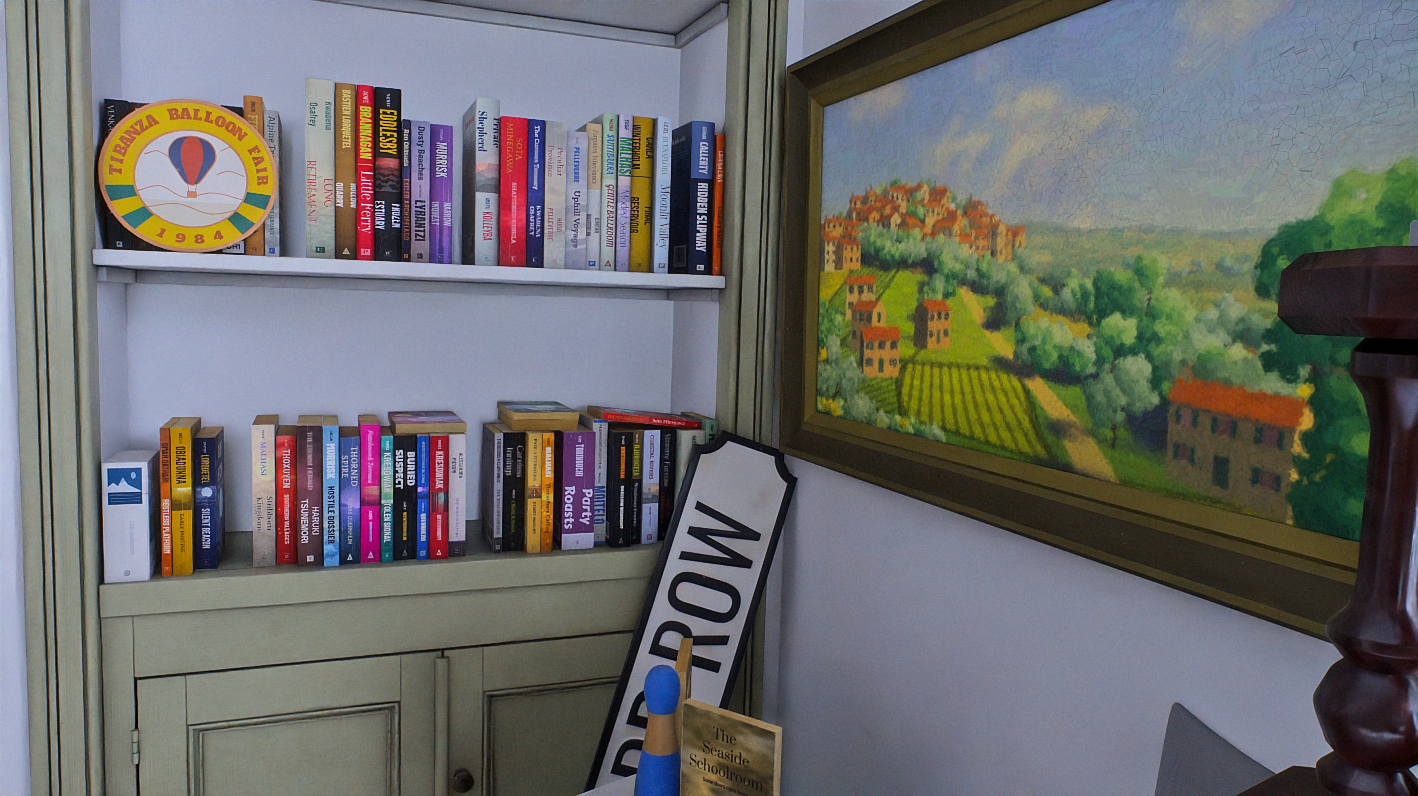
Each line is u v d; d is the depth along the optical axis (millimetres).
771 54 1623
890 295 1374
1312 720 809
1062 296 1054
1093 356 1014
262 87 1639
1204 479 889
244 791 1475
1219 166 866
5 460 1303
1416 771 732
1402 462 380
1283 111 808
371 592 1492
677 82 1899
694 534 1631
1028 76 1096
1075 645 1064
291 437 1483
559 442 1643
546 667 1615
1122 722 1002
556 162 1562
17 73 1248
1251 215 838
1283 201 810
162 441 1396
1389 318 356
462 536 1569
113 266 1438
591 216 1614
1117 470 987
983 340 1183
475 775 1588
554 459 1679
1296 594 787
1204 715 909
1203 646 909
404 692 1534
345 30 1677
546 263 1572
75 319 1314
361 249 1475
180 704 1419
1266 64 821
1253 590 818
